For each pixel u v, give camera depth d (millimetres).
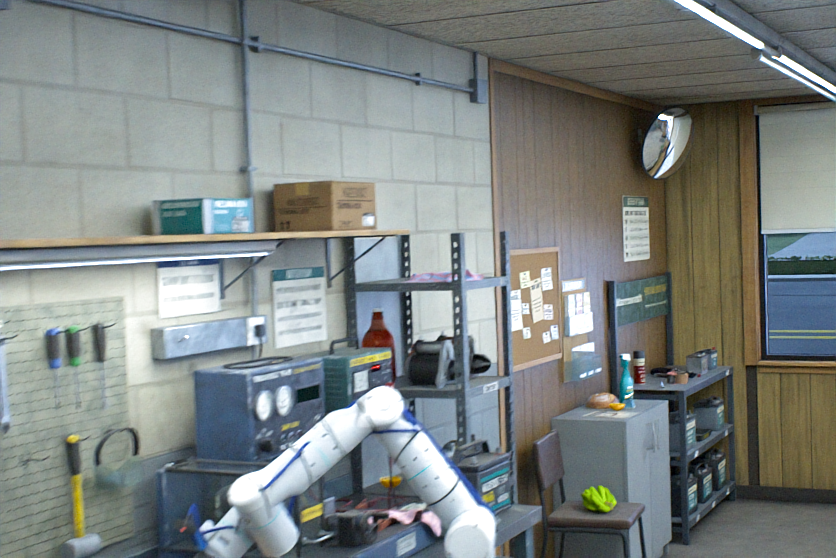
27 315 3191
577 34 5370
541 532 6484
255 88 4177
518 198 6264
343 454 3163
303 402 3898
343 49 4711
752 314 8475
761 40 5339
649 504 6798
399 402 3190
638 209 8115
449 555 3152
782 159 8395
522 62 6219
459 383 4501
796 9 4910
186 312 3812
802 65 6250
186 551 3527
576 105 7068
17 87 3207
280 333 4280
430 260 5357
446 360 4637
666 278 8607
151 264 3678
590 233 7256
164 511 3557
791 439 8419
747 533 7609
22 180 3217
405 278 5019
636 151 8105
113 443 3478
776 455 8466
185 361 3817
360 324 4767
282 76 4328
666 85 7466
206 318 3916
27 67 3237
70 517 3321
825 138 8273
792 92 8129
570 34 5366
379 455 4888
